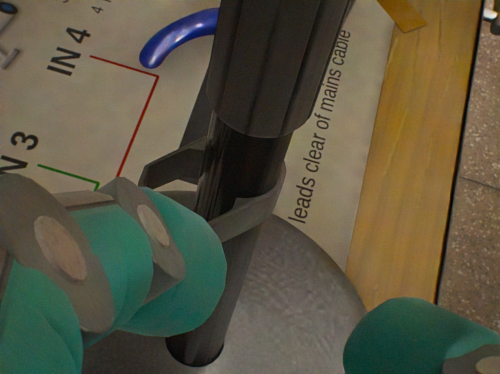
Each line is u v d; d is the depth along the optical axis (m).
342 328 0.350
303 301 0.352
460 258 1.386
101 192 0.112
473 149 1.516
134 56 0.453
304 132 0.443
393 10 0.502
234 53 0.184
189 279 0.123
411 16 0.502
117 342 0.326
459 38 0.500
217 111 0.203
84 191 0.106
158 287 0.112
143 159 0.418
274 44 0.177
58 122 0.422
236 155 0.214
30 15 0.457
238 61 0.185
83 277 0.082
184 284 0.122
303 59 0.182
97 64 0.446
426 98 0.470
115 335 0.327
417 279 0.406
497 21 0.605
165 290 0.115
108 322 0.083
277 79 0.185
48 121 0.421
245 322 0.337
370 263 0.406
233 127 0.202
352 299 0.362
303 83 0.188
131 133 0.425
